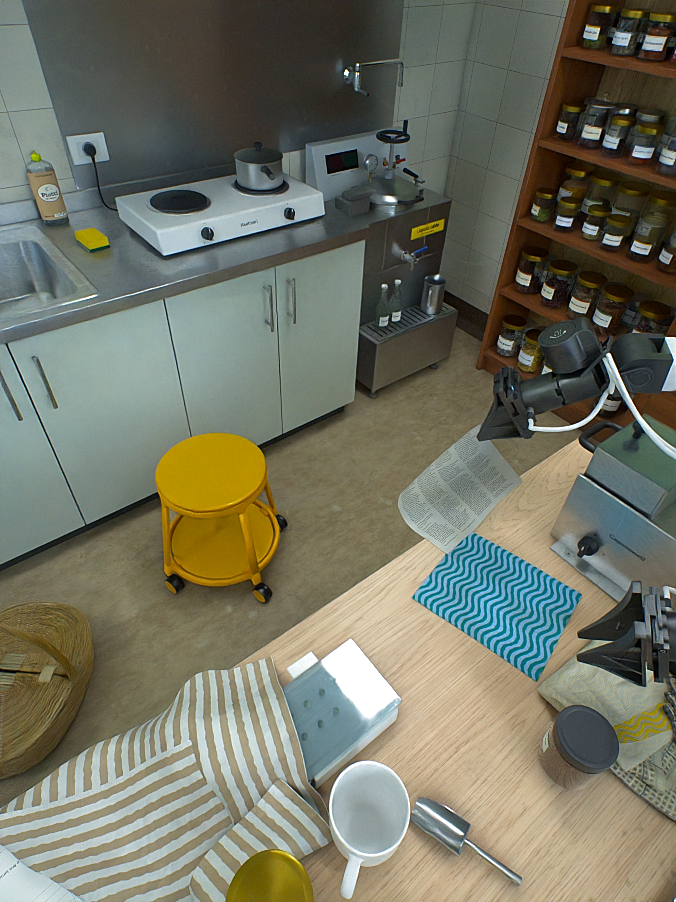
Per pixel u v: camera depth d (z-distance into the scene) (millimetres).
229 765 694
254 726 725
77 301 1545
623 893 675
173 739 713
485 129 2730
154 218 1760
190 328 1793
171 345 1785
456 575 976
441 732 790
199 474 1718
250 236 1898
